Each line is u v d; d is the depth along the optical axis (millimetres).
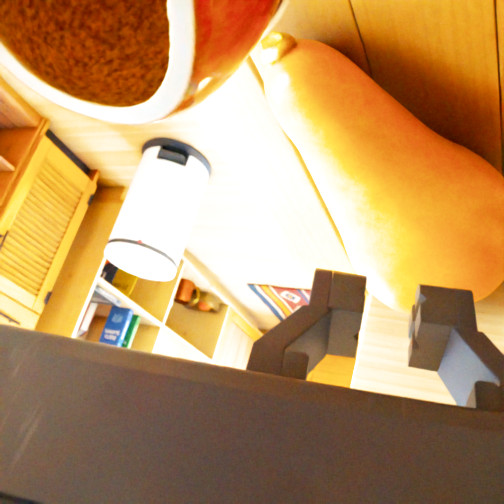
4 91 1918
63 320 2183
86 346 122
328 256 343
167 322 3335
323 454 101
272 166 270
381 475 98
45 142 2056
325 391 113
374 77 198
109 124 2004
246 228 2463
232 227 2494
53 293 2276
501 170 224
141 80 127
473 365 131
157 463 100
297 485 96
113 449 102
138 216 1893
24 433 104
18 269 2000
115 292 2340
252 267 2852
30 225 2030
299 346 137
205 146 1961
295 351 130
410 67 189
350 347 151
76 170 2209
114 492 95
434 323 139
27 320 2038
